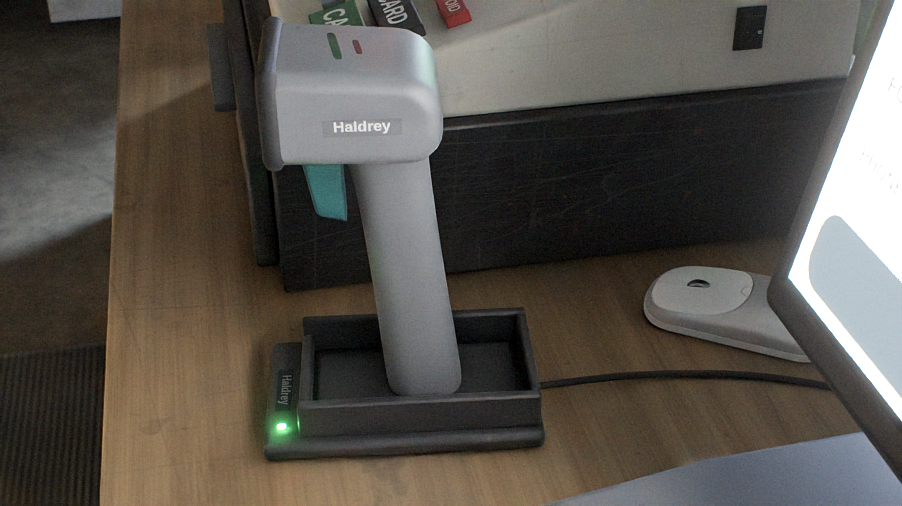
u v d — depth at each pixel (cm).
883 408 42.1
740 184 76.6
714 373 67.8
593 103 73.0
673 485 52.9
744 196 77.1
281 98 52.8
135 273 77.3
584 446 63.4
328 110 53.2
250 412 65.9
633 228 76.7
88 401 212.0
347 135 53.9
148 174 88.1
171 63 104.4
